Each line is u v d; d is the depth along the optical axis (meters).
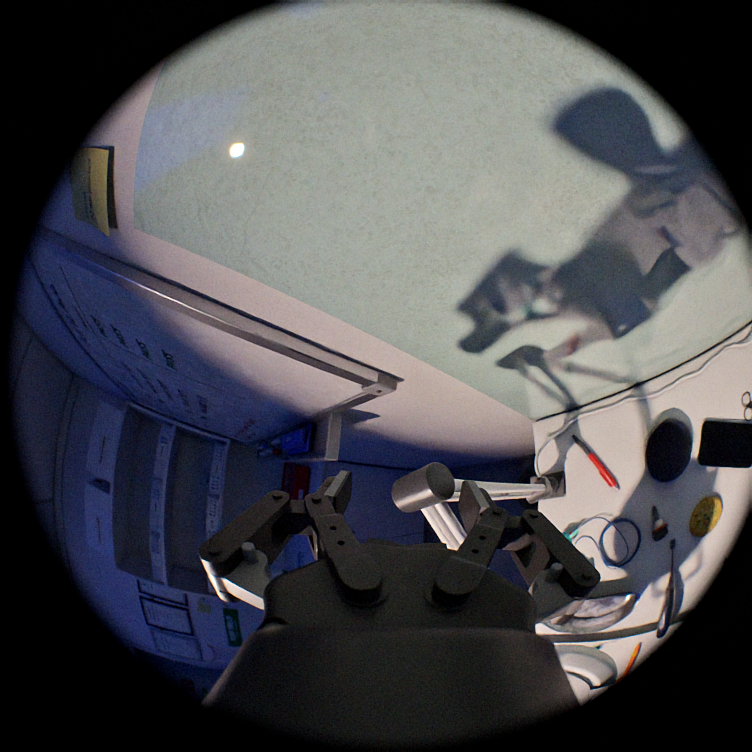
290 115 0.051
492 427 0.475
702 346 0.133
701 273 0.060
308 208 0.096
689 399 0.160
